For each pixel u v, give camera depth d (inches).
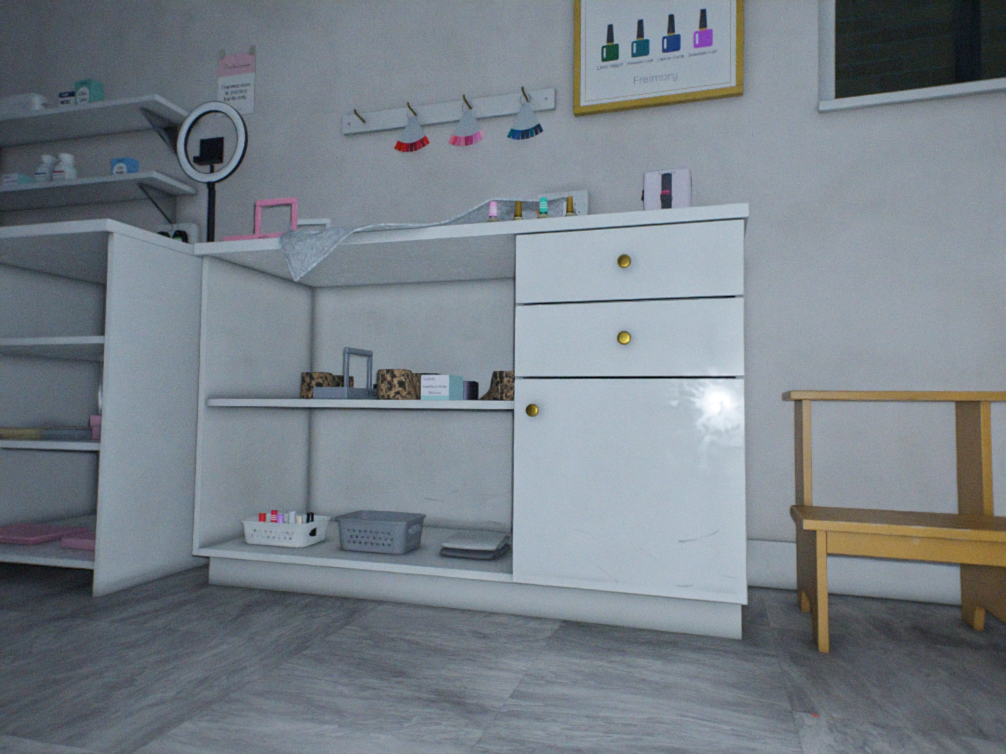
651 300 56.89
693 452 52.18
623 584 53.23
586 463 54.58
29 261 79.03
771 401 69.71
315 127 87.62
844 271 68.35
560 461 55.21
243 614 58.11
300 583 64.81
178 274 72.53
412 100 83.69
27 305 83.56
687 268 53.03
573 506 54.71
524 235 57.13
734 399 51.50
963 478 58.67
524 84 79.47
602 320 54.79
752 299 70.77
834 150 69.22
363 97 85.75
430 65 83.20
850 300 68.05
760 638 53.45
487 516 76.76
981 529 47.62
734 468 51.25
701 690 43.42
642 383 53.59
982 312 64.71
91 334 91.84
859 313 67.75
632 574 53.06
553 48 78.64
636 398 53.67
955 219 65.77
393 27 84.98
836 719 39.82
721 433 51.65
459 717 39.21
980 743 37.49
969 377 64.74
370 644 50.97
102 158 97.79
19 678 44.81
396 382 62.64
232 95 91.63
